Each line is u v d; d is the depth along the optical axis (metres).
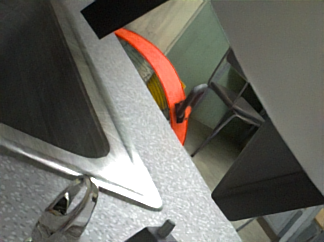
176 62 4.315
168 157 0.562
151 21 3.592
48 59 0.637
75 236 0.240
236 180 0.073
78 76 0.568
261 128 0.084
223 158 4.329
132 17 0.058
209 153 4.178
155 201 0.443
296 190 0.065
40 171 0.361
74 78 0.568
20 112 0.625
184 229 0.449
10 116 0.640
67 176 0.379
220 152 4.410
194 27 4.208
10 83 0.687
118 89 0.630
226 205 0.072
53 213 0.241
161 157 0.548
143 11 0.057
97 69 0.622
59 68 0.604
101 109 0.531
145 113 0.627
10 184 0.323
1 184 0.316
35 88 0.625
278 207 0.068
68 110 0.546
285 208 0.068
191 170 0.578
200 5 3.691
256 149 0.078
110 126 0.512
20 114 0.623
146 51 1.751
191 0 3.637
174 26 3.693
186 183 0.537
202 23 4.220
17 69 0.692
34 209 0.321
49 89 0.598
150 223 0.415
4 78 0.711
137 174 0.466
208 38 4.322
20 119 0.616
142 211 0.422
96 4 0.059
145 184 0.459
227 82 4.652
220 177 3.884
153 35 3.659
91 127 0.502
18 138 0.370
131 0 0.057
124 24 0.059
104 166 0.433
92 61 0.633
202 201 0.527
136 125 0.573
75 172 0.387
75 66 0.584
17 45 0.733
